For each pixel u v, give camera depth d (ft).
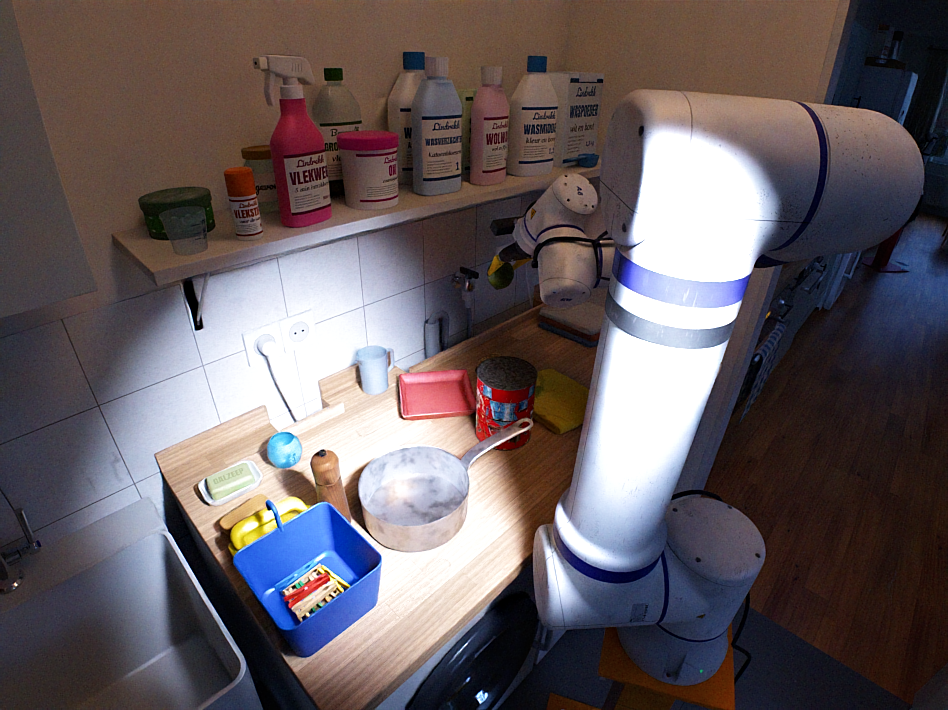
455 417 3.909
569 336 5.017
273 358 3.627
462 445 3.631
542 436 3.739
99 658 2.944
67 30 2.083
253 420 3.653
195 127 2.682
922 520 6.776
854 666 5.005
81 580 2.732
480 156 3.486
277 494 3.164
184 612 3.328
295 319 3.616
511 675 4.053
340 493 2.808
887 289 14.618
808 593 5.821
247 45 2.704
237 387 3.495
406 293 4.361
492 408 3.428
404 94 3.264
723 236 1.310
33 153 1.578
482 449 3.120
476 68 3.975
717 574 2.216
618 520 1.974
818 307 13.208
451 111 3.104
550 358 4.707
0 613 2.435
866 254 17.547
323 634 2.253
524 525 3.018
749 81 3.709
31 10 1.951
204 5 2.463
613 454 1.824
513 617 3.469
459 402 4.031
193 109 2.637
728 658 2.742
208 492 3.118
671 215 1.275
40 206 1.653
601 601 2.223
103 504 3.056
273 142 2.434
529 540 2.923
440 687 3.051
